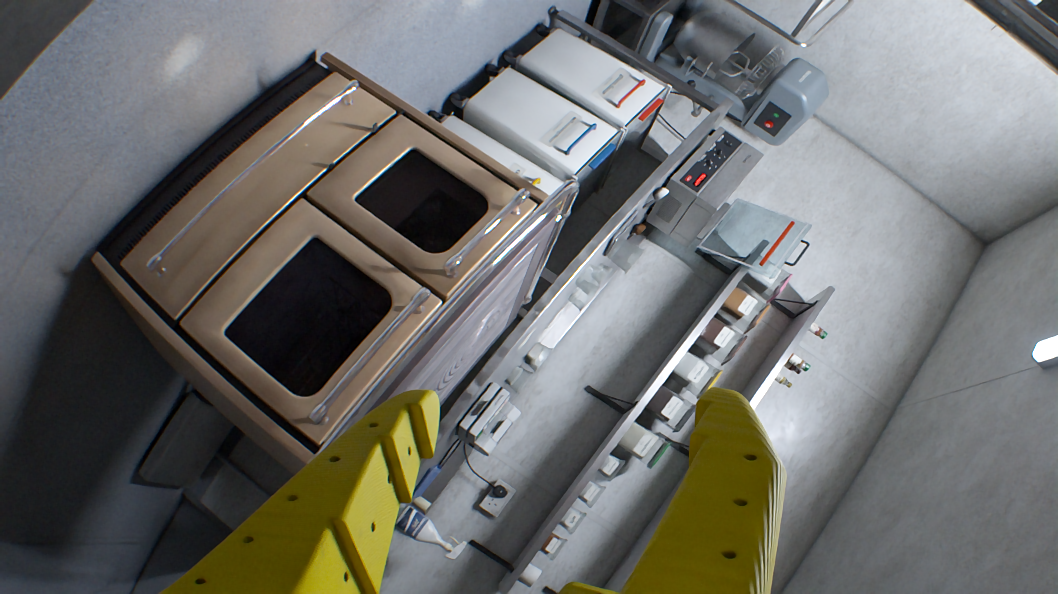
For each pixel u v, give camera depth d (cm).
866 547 282.1
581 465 306.3
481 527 287.3
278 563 7.1
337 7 148.7
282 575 7.0
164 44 98.4
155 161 122.5
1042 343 252.0
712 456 9.9
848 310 362.0
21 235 86.9
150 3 85.1
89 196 104.9
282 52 142.1
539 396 307.4
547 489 299.4
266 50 135.2
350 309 175.4
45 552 143.0
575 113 267.7
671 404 299.3
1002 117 313.7
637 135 328.4
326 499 8.4
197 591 6.3
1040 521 196.9
